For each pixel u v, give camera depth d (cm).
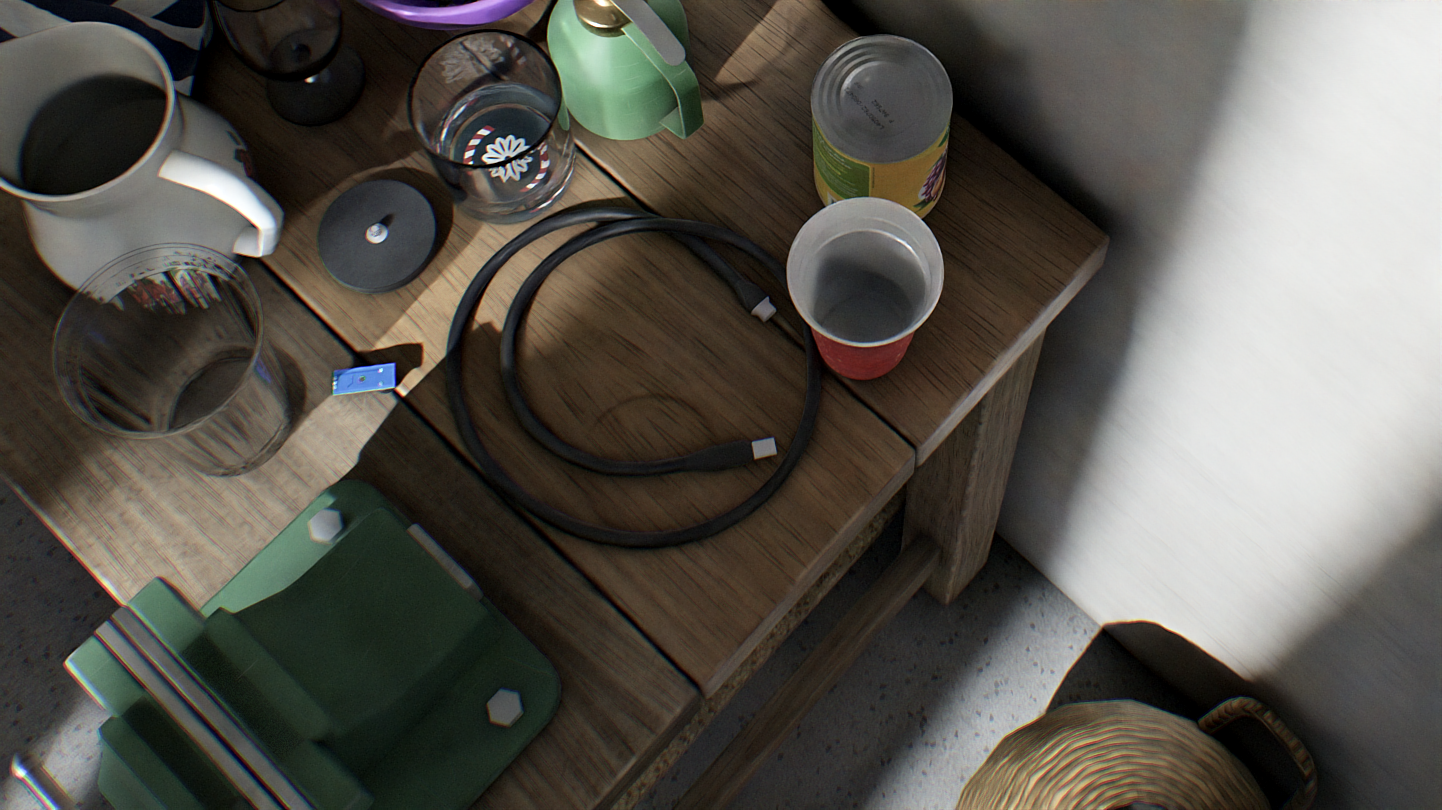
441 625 99.7
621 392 112.5
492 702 102.9
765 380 113.2
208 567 107.7
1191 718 188.1
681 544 108.9
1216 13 93.9
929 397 112.9
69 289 114.4
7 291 114.2
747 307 114.1
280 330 113.6
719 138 119.7
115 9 120.6
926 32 120.4
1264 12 90.7
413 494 109.7
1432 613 127.8
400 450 110.8
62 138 111.4
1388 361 106.8
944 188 118.7
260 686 93.1
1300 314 110.5
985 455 148.3
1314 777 162.3
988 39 114.6
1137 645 186.8
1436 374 103.8
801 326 114.6
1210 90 99.7
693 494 110.1
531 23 122.8
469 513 109.3
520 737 102.9
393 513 107.8
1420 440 110.9
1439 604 125.9
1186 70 100.0
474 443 110.3
